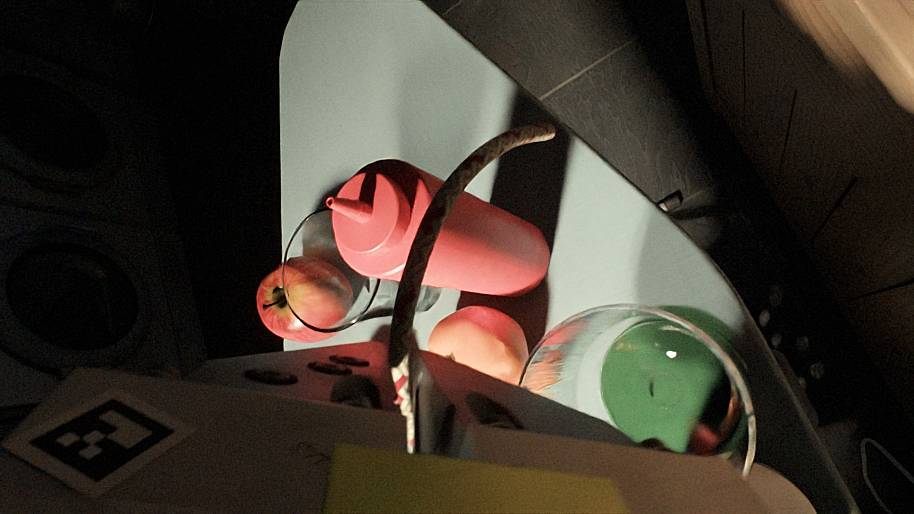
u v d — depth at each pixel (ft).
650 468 0.248
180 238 6.536
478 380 0.375
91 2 6.781
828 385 3.326
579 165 1.190
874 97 1.308
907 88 1.008
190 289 6.318
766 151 2.874
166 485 0.176
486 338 1.088
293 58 1.673
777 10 1.618
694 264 1.056
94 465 0.175
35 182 5.252
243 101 6.315
